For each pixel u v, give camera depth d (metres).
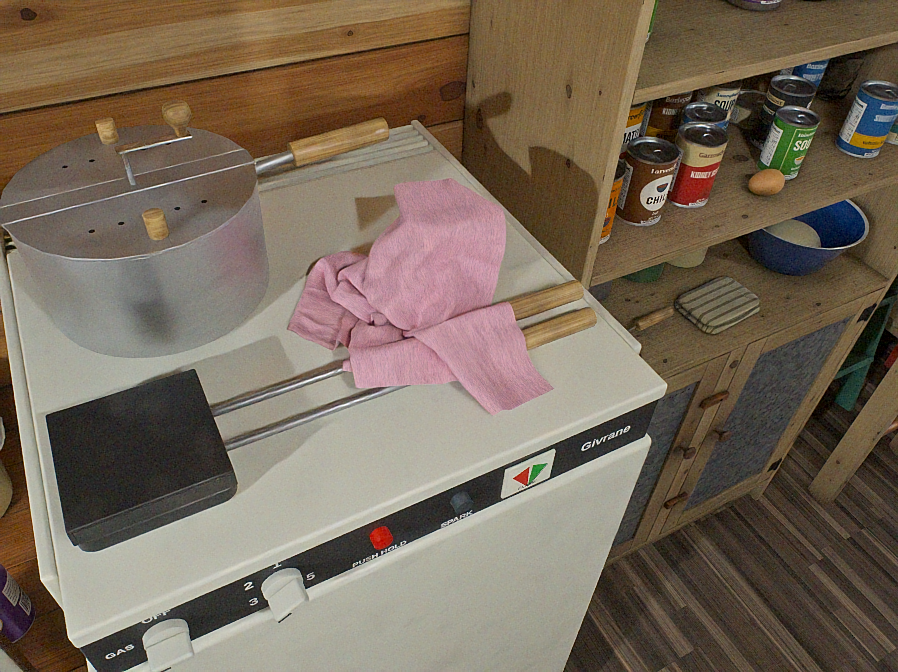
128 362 0.699
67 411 0.602
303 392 0.680
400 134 1.044
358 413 0.665
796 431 1.914
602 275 1.033
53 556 0.555
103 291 0.634
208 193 0.682
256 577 0.583
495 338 0.706
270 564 0.571
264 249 0.754
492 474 0.662
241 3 0.905
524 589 0.880
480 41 1.060
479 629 0.894
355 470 0.620
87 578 0.541
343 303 0.742
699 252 1.529
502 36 1.005
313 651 0.709
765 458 1.959
